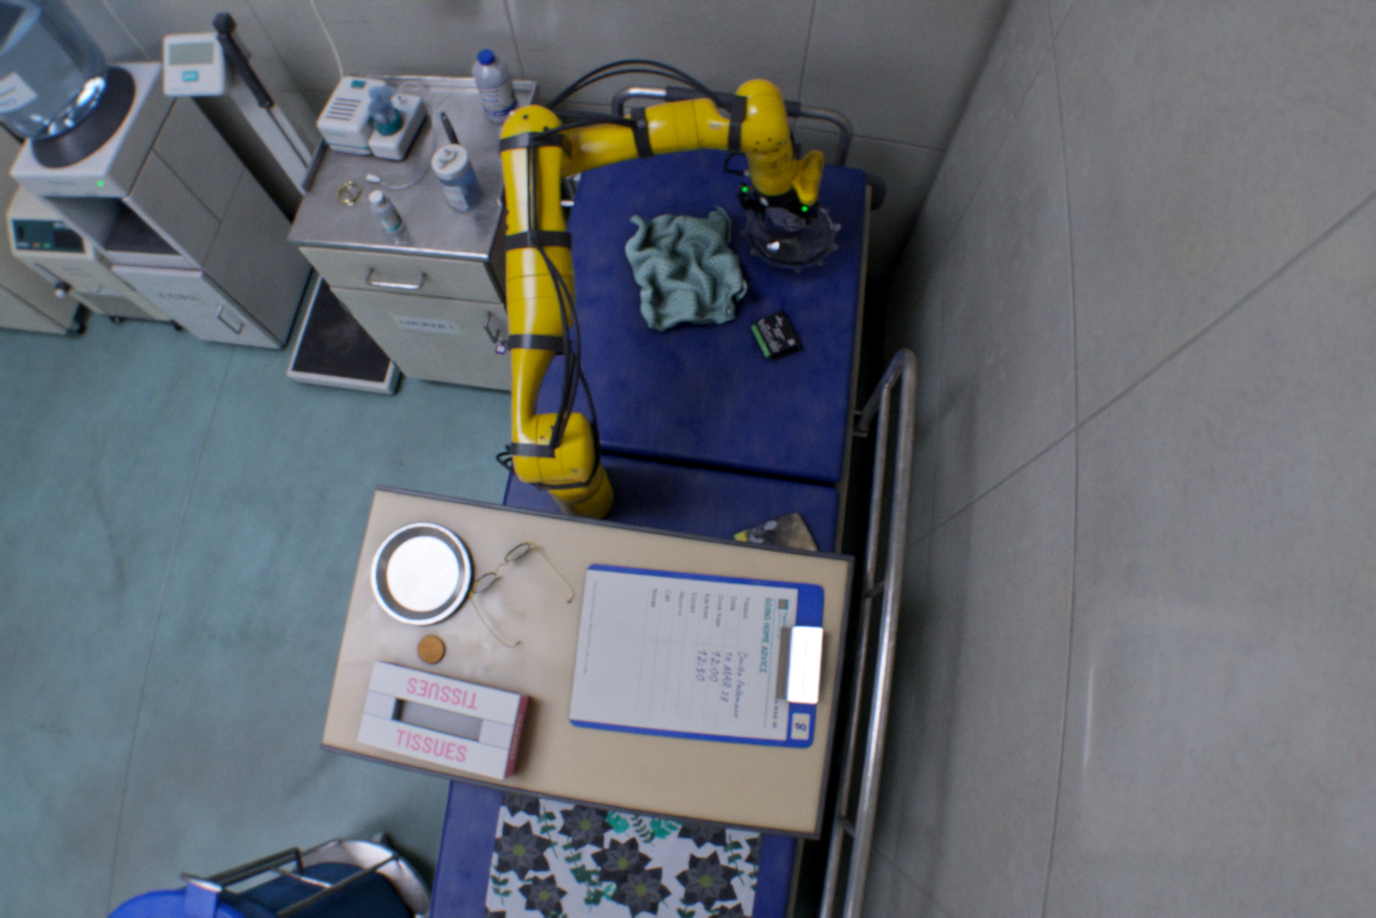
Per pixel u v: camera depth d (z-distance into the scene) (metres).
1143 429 0.685
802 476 1.351
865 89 1.521
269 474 2.161
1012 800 0.836
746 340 1.414
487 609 1.098
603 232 1.477
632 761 1.041
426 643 1.077
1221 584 0.527
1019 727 0.862
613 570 1.113
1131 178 0.750
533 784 1.030
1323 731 0.389
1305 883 0.369
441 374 2.086
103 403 2.223
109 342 2.286
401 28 1.495
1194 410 0.599
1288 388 0.475
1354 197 0.412
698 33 1.441
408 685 1.008
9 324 2.166
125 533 2.103
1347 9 0.406
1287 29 0.477
